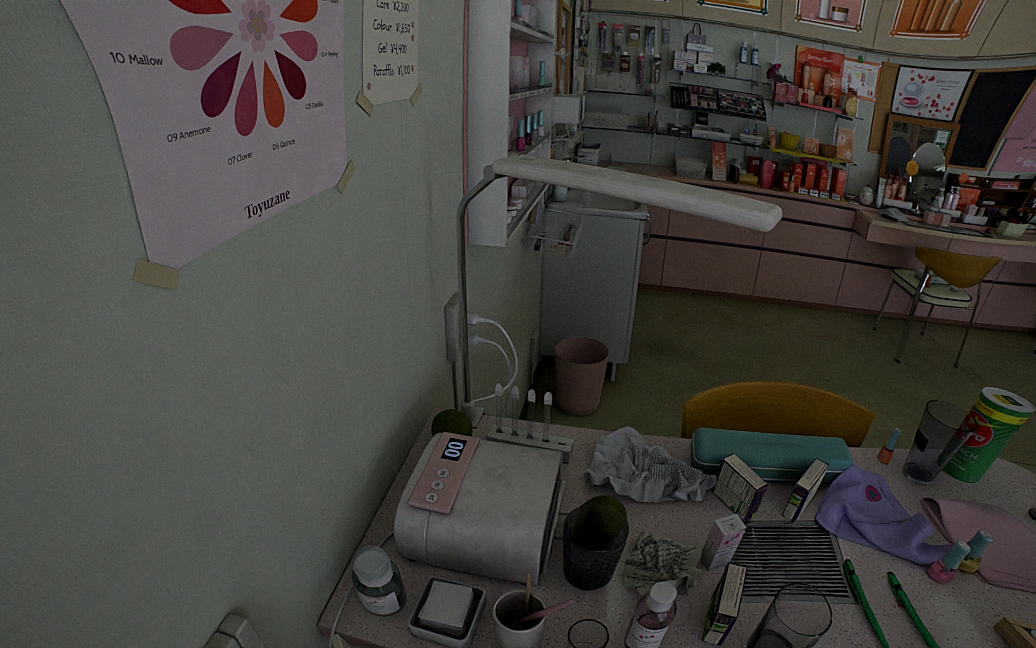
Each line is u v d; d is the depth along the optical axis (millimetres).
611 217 2027
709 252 3092
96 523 253
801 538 721
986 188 2674
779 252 3005
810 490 657
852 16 2402
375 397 696
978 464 700
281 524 463
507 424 920
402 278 755
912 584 560
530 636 479
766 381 946
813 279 3021
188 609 323
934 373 2361
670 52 2915
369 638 511
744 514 695
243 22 328
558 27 1915
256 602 408
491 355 1406
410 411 837
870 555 606
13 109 203
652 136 3159
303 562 502
